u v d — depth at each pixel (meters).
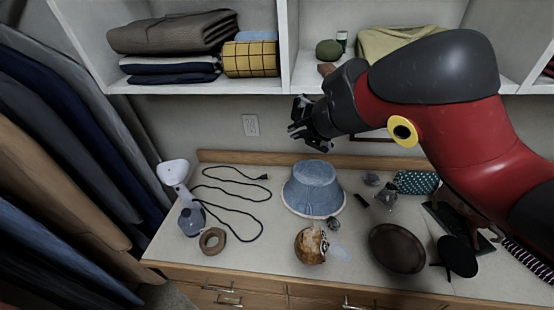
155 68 0.571
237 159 1.103
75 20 0.508
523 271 0.670
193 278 0.843
